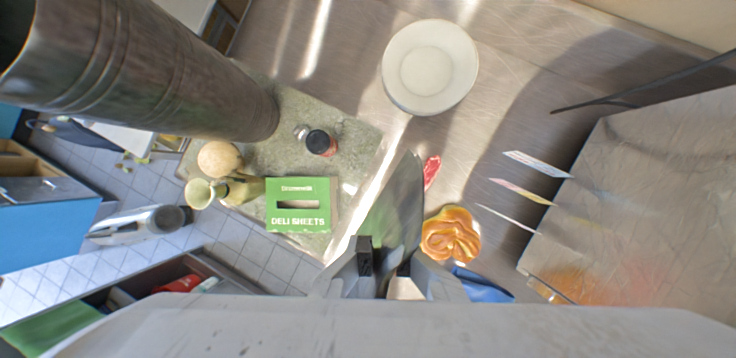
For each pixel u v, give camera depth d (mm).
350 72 457
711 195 206
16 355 670
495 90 420
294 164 470
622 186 283
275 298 59
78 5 150
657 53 294
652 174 259
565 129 404
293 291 1428
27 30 205
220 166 391
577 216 322
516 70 415
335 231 458
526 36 363
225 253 1494
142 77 195
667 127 268
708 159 220
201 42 261
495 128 420
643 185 262
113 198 1606
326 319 51
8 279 1746
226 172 403
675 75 206
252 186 382
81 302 836
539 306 52
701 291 185
